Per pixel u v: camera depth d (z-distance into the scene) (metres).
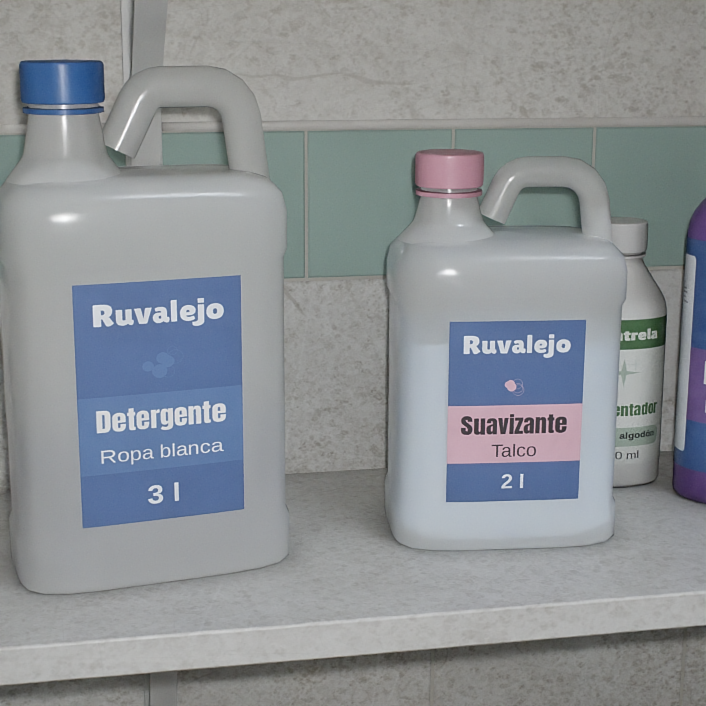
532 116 0.966
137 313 0.758
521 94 0.961
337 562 0.831
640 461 0.959
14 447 0.780
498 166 0.969
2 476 0.952
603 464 0.850
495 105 0.959
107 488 0.775
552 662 1.070
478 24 0.944
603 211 0.846
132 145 0.771
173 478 0.787
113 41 0.900
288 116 0.934
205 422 0.786
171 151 0.923
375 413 0.994
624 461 0.956
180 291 0.764
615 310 0.829
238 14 0.912
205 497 0.797
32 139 0.752
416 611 0.764
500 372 0.824
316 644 0.752
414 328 0.821
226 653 0.743
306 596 0.783
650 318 0.936
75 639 0.728
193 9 0.905
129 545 0.786
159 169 0.786
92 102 0.750
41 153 0.749
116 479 0.776
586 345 0.827
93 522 0.777
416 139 0.954
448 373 0.823
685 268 0.916
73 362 0.753
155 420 0.776
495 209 0.839
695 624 0.796
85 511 0.774
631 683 1.088
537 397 0.830
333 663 1.034
